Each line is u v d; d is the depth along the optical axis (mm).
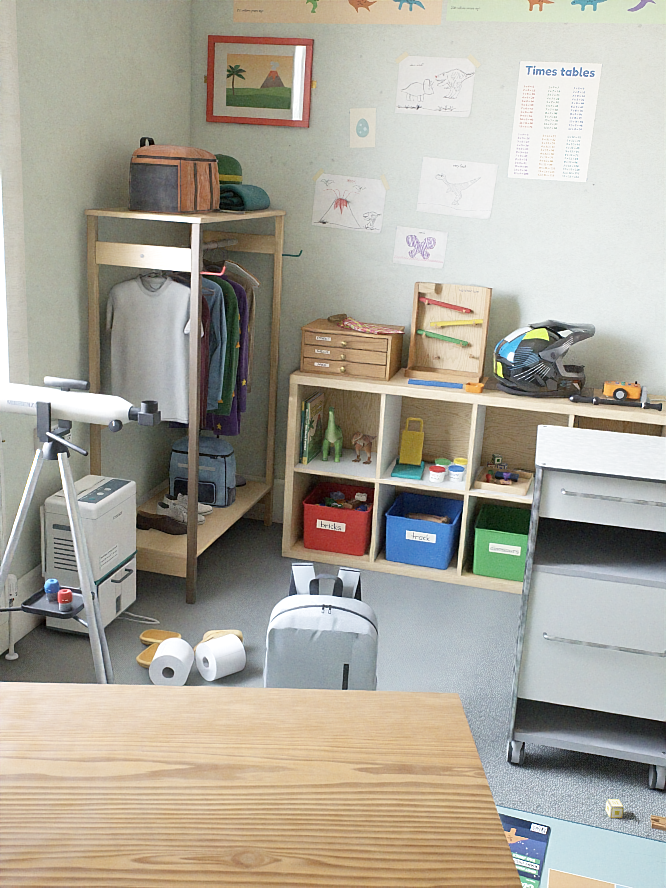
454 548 4038
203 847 852
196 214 3356
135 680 3021
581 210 3758
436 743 1026
